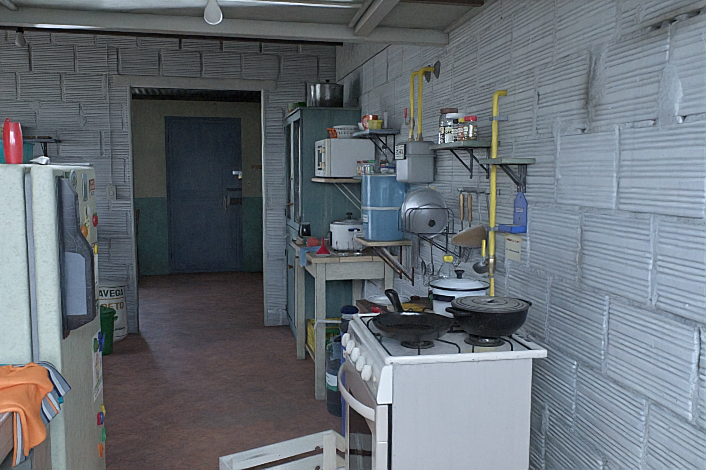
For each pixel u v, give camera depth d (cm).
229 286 750.2
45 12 253.4
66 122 506.2
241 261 857.6
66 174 160.8
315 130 453.5
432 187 316.0
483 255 232.8
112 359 457.6
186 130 825.8
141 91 783.2
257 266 863.3
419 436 165.7
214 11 198.1
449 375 165.4
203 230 843.1
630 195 156.9
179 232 837.2
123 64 511.1
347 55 501.6
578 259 182.5
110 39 507.1
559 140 191.1
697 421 135.0
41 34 495.8
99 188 516.4
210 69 525.7
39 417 129.8
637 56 153.5
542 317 204.1
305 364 446.8
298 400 376.2
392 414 164.1
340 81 531.4
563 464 191.9
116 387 398.5
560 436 193.5
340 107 463.6
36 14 252.8
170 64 518.6
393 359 162.2
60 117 504.8
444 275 303.5
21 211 147.2
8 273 147.7
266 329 545.7
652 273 149.4
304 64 542.2
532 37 208.7
